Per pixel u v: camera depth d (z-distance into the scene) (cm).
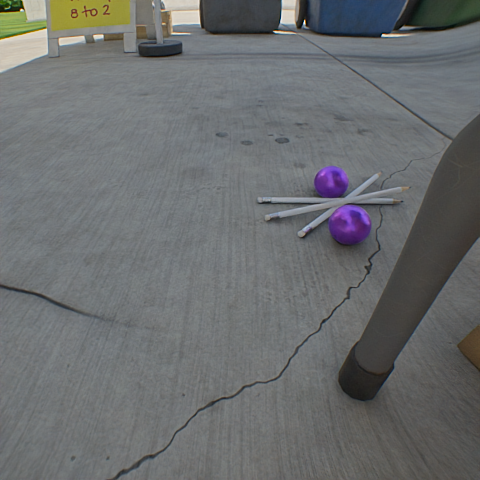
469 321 25.7
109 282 31.2
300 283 30.2
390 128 61.8
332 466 18.1
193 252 34.3
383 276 30.3
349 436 19.2
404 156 51.4
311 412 20.6
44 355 24.9
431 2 197.6
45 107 81.7
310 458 18.4
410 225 36.5
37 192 46.1
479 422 20.5
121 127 66.8
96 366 24.1
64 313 28.4
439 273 13.9
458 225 12.4
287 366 23.5
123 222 39.3
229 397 21.9
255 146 56.3
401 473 18.2
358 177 46.1
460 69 102.2
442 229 12.8
